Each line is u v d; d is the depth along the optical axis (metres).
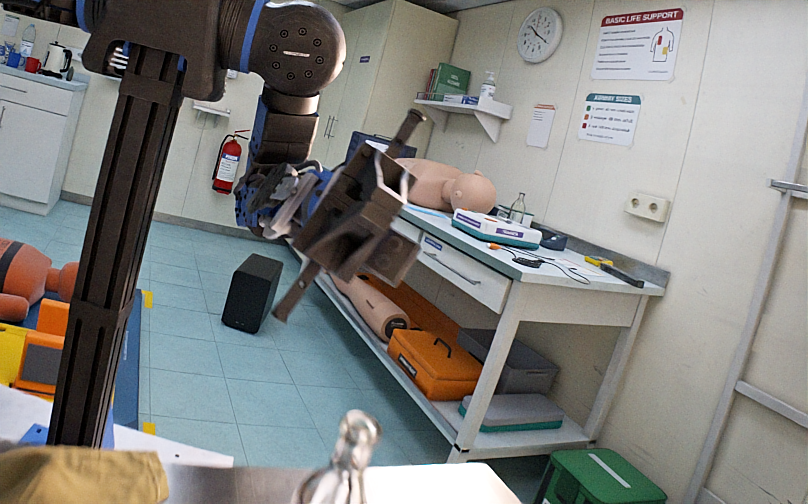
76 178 3.617
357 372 2.166
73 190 3.616
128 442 0.752
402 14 3.169
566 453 1.365
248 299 2.308
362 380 2.097
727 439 1.180
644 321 1.540
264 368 2.009
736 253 1.314
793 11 1.308
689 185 1.526
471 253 1.540
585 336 1.751
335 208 0.328
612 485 1.224
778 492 1.035
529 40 2.510
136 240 0.568
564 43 2.305
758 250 1.256
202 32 0.534
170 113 0.582
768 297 1.197
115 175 0.562
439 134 3.182
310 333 2.488
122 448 0.732
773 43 1.350
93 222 0.562
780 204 1.211
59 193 3.541
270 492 0.363
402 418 1.835
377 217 0.267
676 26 1.713
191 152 3.835
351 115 3.329
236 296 2.317
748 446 1.130
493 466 1.594
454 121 3.059
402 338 1.878
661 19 1.786
